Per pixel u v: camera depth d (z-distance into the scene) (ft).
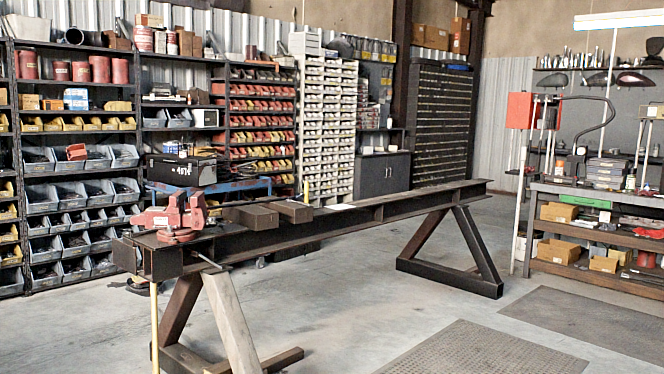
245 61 16.493
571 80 26.638
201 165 12.804
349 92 20.227
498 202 27.210
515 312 12.543
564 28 27.210
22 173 12.022
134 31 13.850
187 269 7.898
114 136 14.795
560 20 27.307
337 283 14.190
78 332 10.736
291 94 17.881
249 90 16.459
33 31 11.939
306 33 18.365
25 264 12.355
